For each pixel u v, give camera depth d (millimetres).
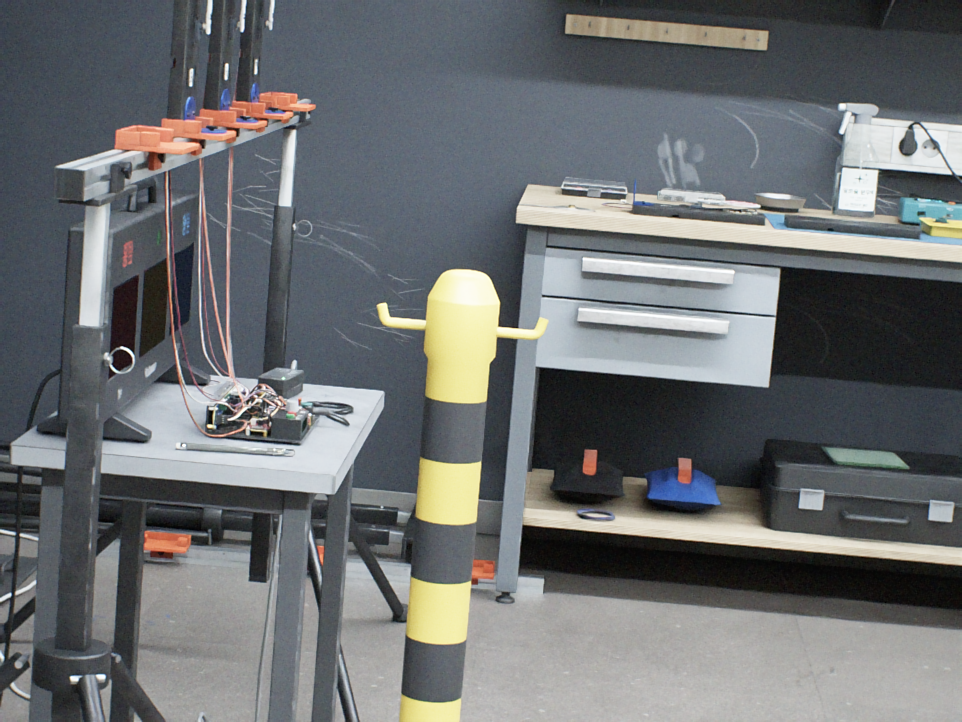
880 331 4902
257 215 4940
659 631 4341
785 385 4930
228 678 3827
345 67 4882
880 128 4786
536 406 4897
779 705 3932
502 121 4880
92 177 2240
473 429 1870
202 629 4101
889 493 4512
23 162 4951
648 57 4843
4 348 5014
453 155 4897
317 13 4868
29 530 4708
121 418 2884
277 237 3777
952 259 4271
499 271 4928
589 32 4825
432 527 1879
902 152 4781
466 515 1882
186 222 3277
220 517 4687
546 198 4575
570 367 4373
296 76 4891
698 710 3866
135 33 4896
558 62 4855
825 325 4906
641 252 4337
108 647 2421
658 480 4644
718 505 4732
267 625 3486
